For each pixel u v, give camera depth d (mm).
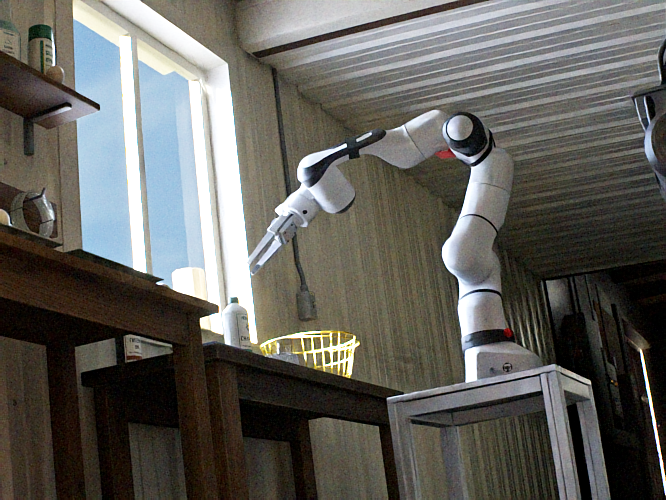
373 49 4058
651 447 13353
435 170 5485
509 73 4326
